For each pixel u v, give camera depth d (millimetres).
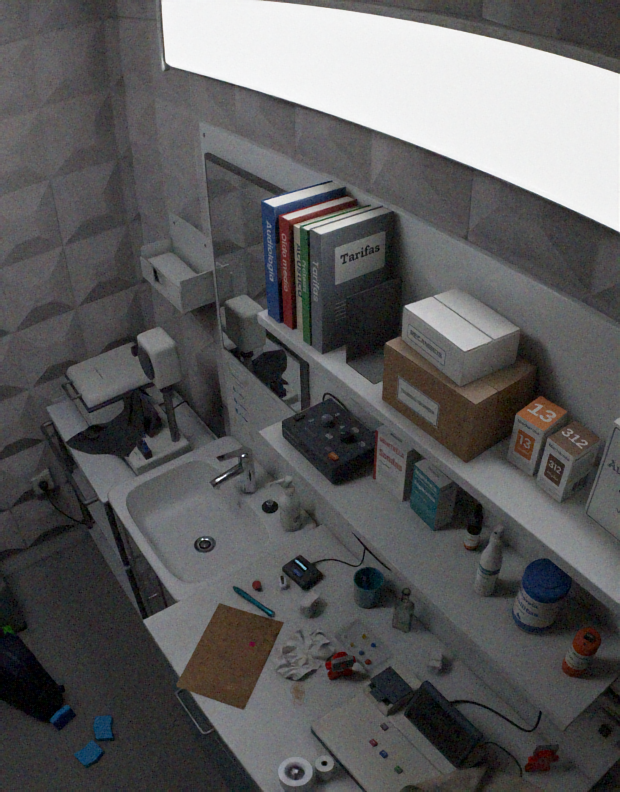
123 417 2303
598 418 954
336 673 1509
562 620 1098
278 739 1398
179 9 1408
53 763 2100
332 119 1237
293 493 1847
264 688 1505
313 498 1902
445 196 1099
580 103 726
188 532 2093
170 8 1441
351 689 1500
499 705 1442
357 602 1682
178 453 2214
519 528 912
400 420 1082
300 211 1191
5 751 2111
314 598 1652
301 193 1219
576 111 736
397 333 1247
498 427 1010
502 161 867
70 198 2164
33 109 1941
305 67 1131
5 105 1857
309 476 1396
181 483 2165
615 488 842
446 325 983
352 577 1761
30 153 1991
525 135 817
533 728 1329
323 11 1041
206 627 1640
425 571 1200
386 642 1600
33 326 2333
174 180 2021
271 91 1248
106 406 2302
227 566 1987
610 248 878
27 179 2043
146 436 2246
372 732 1362
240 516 2079
